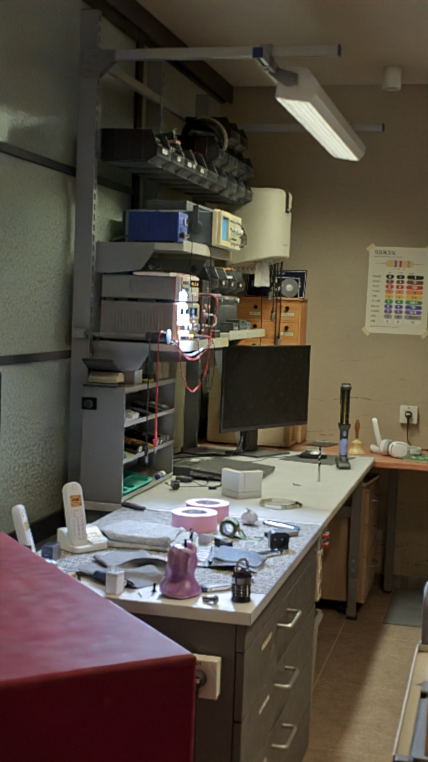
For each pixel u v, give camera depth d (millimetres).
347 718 3585
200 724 2309
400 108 5144
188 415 4810
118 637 960
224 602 2330
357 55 4585
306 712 3200
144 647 935
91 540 2757
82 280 3440
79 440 3480
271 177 5321
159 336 3353
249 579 2326
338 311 5283
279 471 4205
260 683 2465
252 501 3541
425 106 5114
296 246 5313
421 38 4259
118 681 886
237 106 5339
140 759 902
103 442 3407
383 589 5189
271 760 2663
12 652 909
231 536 2960
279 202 4744
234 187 4390
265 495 3662
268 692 2571
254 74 5041
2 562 1214
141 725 900
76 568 2564
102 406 3400
